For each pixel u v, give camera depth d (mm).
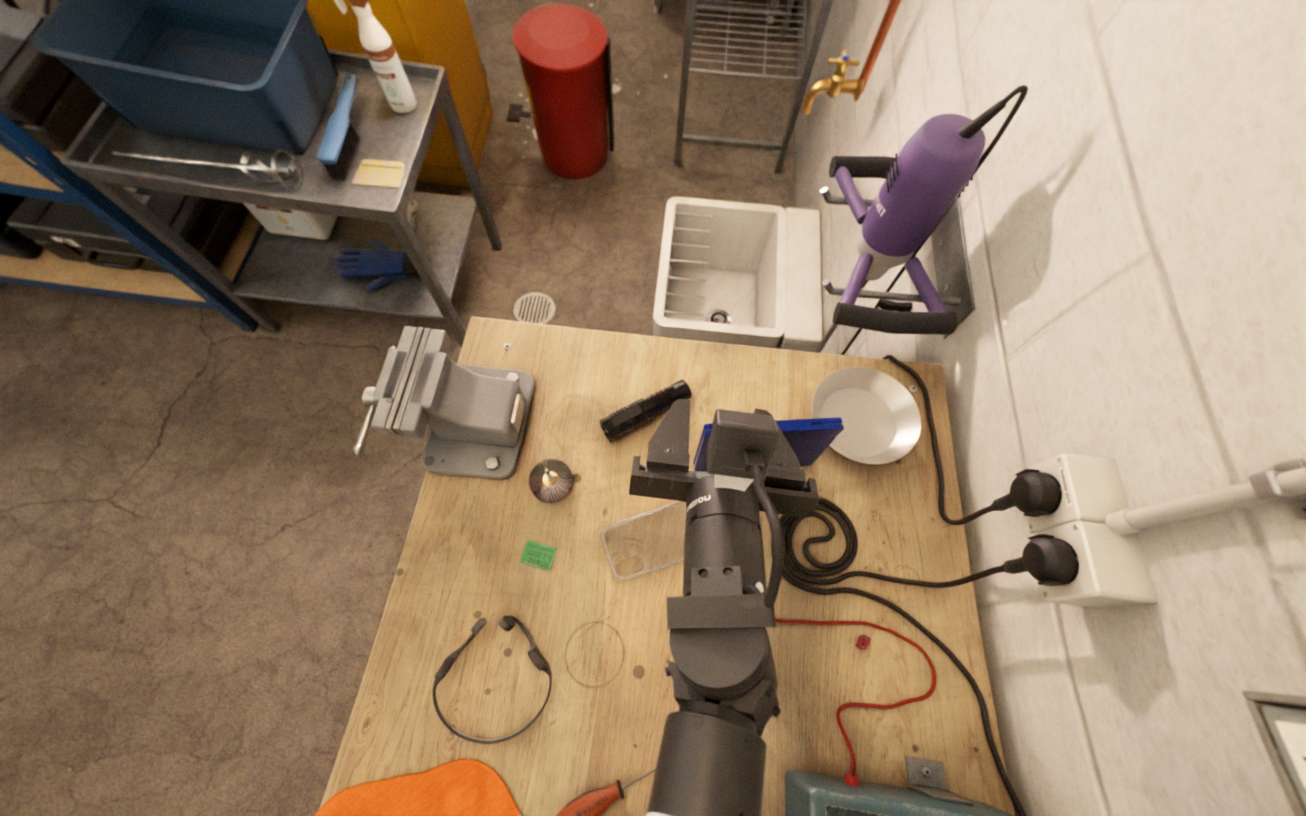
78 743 1406
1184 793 467
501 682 644
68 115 1398
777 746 624
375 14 1628
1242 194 470
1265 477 405
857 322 794
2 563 1566
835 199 914
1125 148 584
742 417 365
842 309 791
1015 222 737
